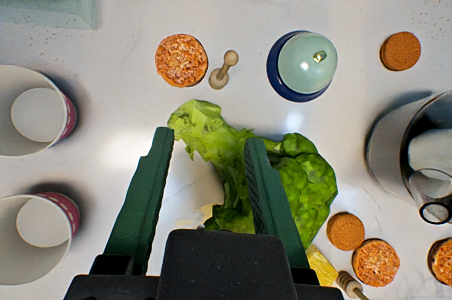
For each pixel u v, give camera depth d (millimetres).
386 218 376
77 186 318
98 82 316
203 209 340
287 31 345
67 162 315
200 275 66
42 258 295
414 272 386
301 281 105
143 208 121
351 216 355
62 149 314
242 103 341
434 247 384
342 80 358
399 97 371
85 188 319
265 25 340
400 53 351
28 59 305
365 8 358
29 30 304
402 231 381
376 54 363
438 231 388
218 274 67
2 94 285
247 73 340
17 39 303
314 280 106
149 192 130
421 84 374
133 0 317
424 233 385
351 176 367
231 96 338
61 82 311
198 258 70
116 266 96
